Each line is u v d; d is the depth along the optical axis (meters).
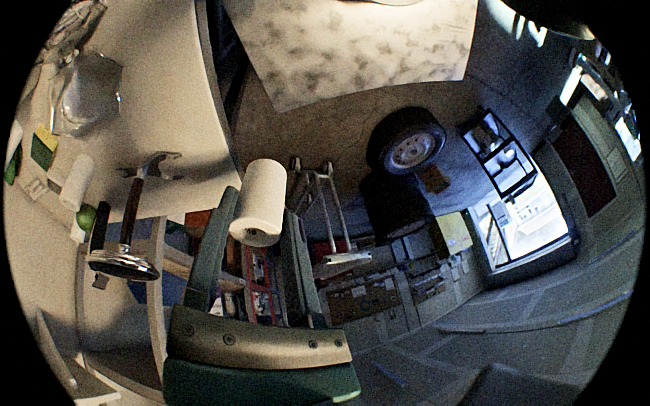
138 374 0.151
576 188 1.220
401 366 1.910
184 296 0.054
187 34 0.081
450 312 3.482
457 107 1.252
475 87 1.044
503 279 2.960
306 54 0.200
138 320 0.418
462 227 4.284
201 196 0.278
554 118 1.067
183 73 0.111
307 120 1.201
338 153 1.575
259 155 1.386
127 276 0.116
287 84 0.237
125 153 0.147
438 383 1.119
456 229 4.205
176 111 0.140
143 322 0.444
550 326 0.615
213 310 0.674
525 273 2.334
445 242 4.004
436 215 4.312
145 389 0.116
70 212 0.149
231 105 0.402
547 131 1.676
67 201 0.077
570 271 1.006
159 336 0.210
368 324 3.304
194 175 0.231
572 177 1.307
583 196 1.041
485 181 3.075
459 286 3.862
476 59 0.802
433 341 2.349
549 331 0.574
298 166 1.433
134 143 0.144
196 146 0.190
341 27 0.171
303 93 0.257
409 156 1.460
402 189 1.699
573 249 1.148
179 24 0.069
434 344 2.210
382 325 3.306
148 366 0.220
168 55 0.088
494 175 1.566
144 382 0.133
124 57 0.061
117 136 0.122
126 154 0.149
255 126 1.138
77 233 0.140
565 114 0.824
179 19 0.066
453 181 2.648
